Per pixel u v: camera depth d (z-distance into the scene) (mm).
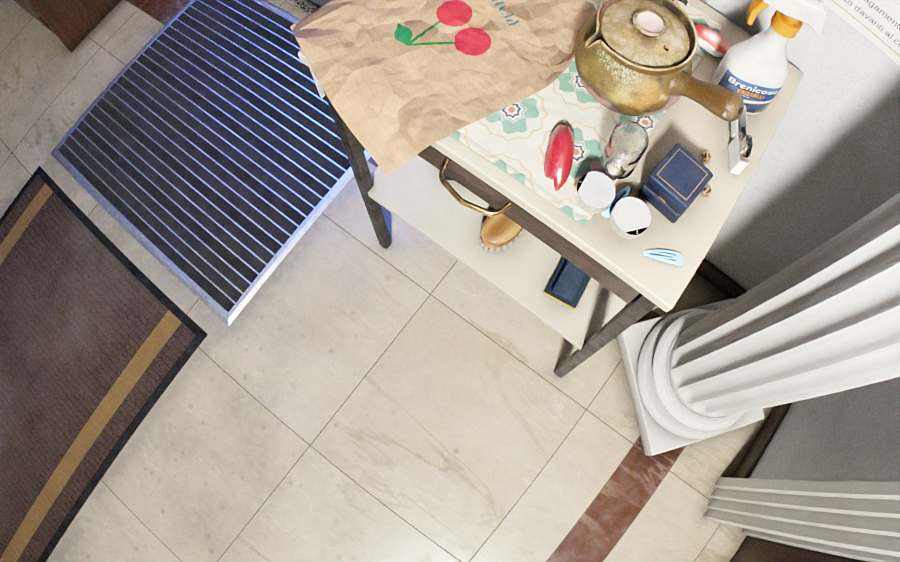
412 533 1371
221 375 1475
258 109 1652
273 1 1752
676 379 1246
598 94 678
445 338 1482
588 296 1140
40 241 1581
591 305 1136
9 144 1678
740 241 1265
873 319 577
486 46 760
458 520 1376
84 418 1451
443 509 1383
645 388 1341
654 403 1329
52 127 1682
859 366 663
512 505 1380
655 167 660
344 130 963
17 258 1571
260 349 1489
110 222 1589
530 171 716
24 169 1650
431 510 1384
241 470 1417
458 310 1498
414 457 1416
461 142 729
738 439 1393
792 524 936
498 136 728
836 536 777
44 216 1600
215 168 1609
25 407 1460
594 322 1128
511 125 731
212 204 1585
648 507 1365
